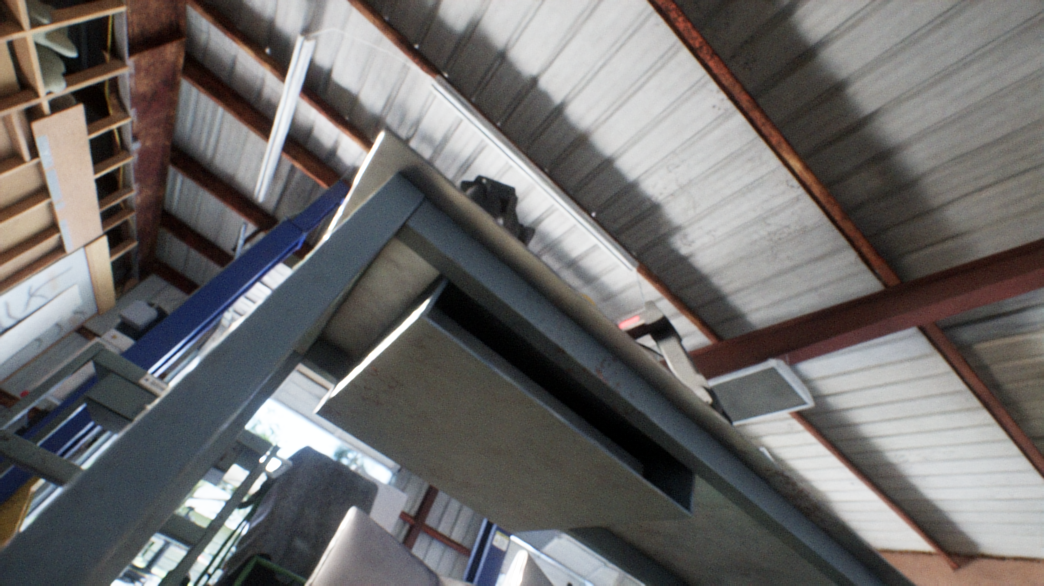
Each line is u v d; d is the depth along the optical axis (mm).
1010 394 4050
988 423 4428
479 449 810
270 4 3915
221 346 383
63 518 289
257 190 5294
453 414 743
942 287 3247
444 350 614
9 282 4452
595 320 672
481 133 3732
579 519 895
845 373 4616
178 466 334
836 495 6330
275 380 891
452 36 3521
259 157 5257
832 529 874
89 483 302
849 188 3273
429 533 7847
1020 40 2403
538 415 657
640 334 1195
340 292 471
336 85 4292
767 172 3400
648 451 887
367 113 4395
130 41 3849
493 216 638
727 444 787
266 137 4806
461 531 8397
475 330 787
